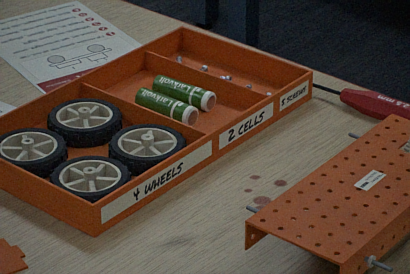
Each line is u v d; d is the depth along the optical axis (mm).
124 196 663
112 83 817
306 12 2666
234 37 2429
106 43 891
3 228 660
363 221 592
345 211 601
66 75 840
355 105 787
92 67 852
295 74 807
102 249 642
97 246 645
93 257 635
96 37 901
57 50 879
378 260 623
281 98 773
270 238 653
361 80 2346
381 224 590
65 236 654
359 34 2555
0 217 671
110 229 660
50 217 671
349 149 660
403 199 611
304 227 587
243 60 836
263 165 726
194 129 730
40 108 763
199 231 659
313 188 621
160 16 940
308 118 782
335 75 2367
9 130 745
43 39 898
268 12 2665
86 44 889
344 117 784
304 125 773
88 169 684
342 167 641
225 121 772
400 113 765
